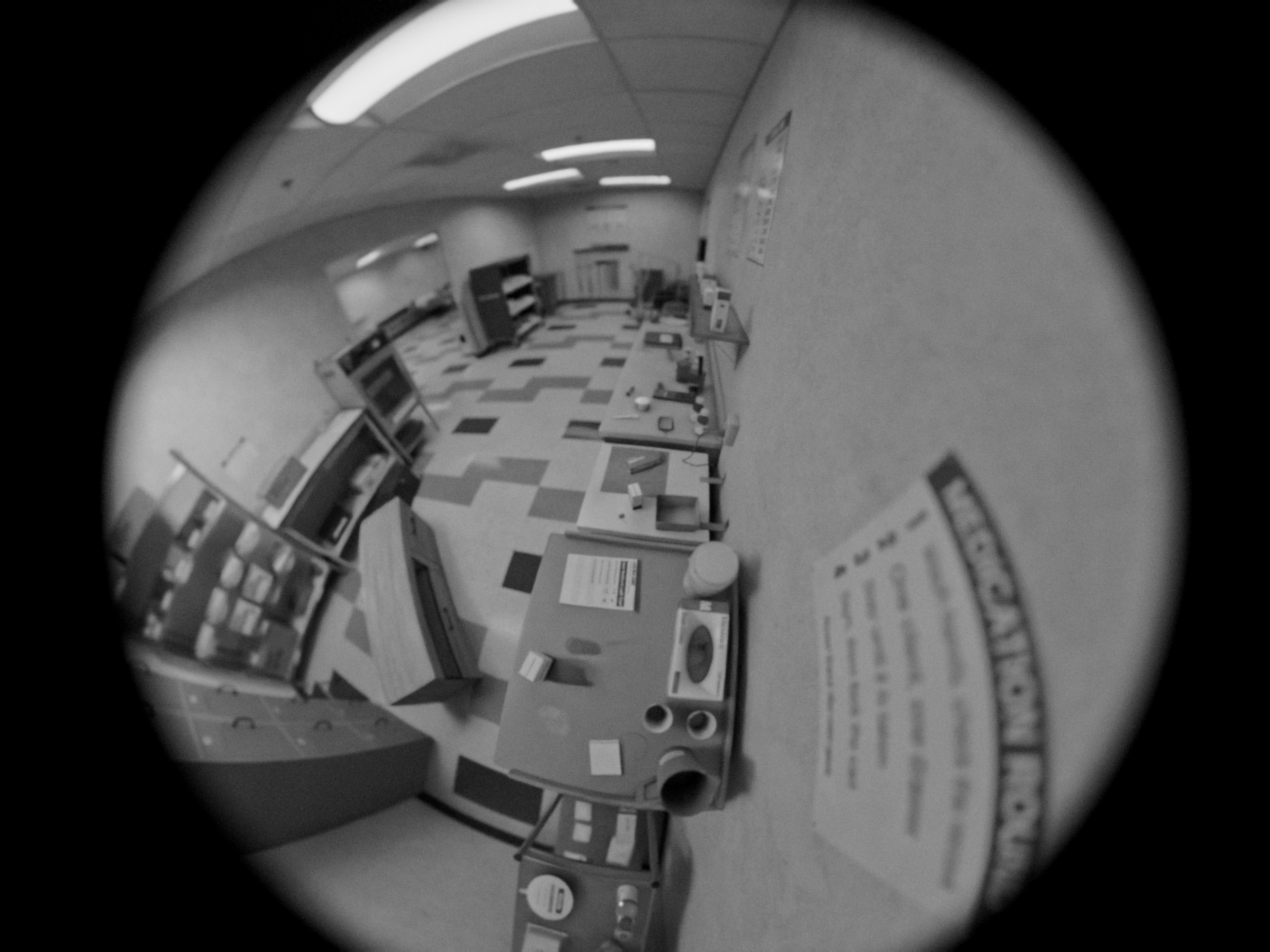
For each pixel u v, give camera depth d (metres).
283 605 0.999
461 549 1.806
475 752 1.010
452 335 4.748
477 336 3.469
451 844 0.472
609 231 3.987
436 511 1.994
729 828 0.334
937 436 0.169
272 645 0.693
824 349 0.381
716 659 0.533
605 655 0.593
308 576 1.272
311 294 0.865
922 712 0.120
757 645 0.545
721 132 0.857
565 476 2.239
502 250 3.225
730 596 0.675
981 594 0.104
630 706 0.522
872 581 0.242
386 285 4.477
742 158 0.704
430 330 5.370
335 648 1.159
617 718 0.504
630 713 0.512
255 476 0.794
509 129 0.655
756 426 0.770
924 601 0.162
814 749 0.243
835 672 0.262
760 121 0.392
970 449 0.130
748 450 0.838
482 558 1.777
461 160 0.870
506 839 0.665
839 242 0.271
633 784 0.408
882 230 0.173
